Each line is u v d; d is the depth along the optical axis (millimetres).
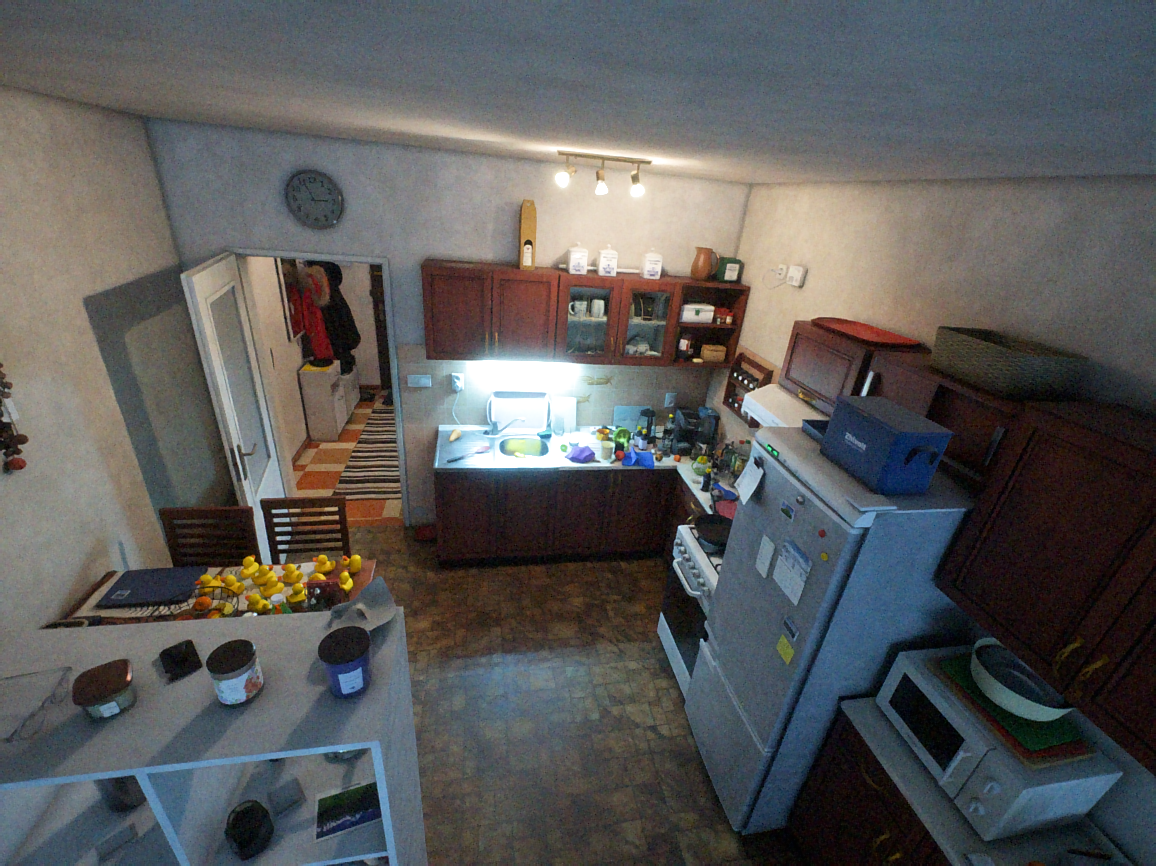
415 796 1405
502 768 2380
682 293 3252
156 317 2709
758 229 3227
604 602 3425
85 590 2210
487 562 3649
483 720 2587
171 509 2411
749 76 773
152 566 2664
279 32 782
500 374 3575
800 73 731
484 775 2344
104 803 1104
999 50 569
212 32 820
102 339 2318
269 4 654
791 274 2828
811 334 2229
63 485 2096
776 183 3030
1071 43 530
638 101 1039
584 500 3516
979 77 671
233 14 712
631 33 631
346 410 5444
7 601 1844
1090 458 1205
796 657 1719
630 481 3515
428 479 3843
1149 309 1350
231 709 936
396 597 3300
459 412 3646
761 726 1931
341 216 2948
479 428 3714
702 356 3592
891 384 1826
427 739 2473
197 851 994
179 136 2674
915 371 1723
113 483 2383
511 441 3667
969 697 1523
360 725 930
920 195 2046
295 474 4536
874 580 1579
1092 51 545
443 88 1101
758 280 3231
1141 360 1367
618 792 2328
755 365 3238
